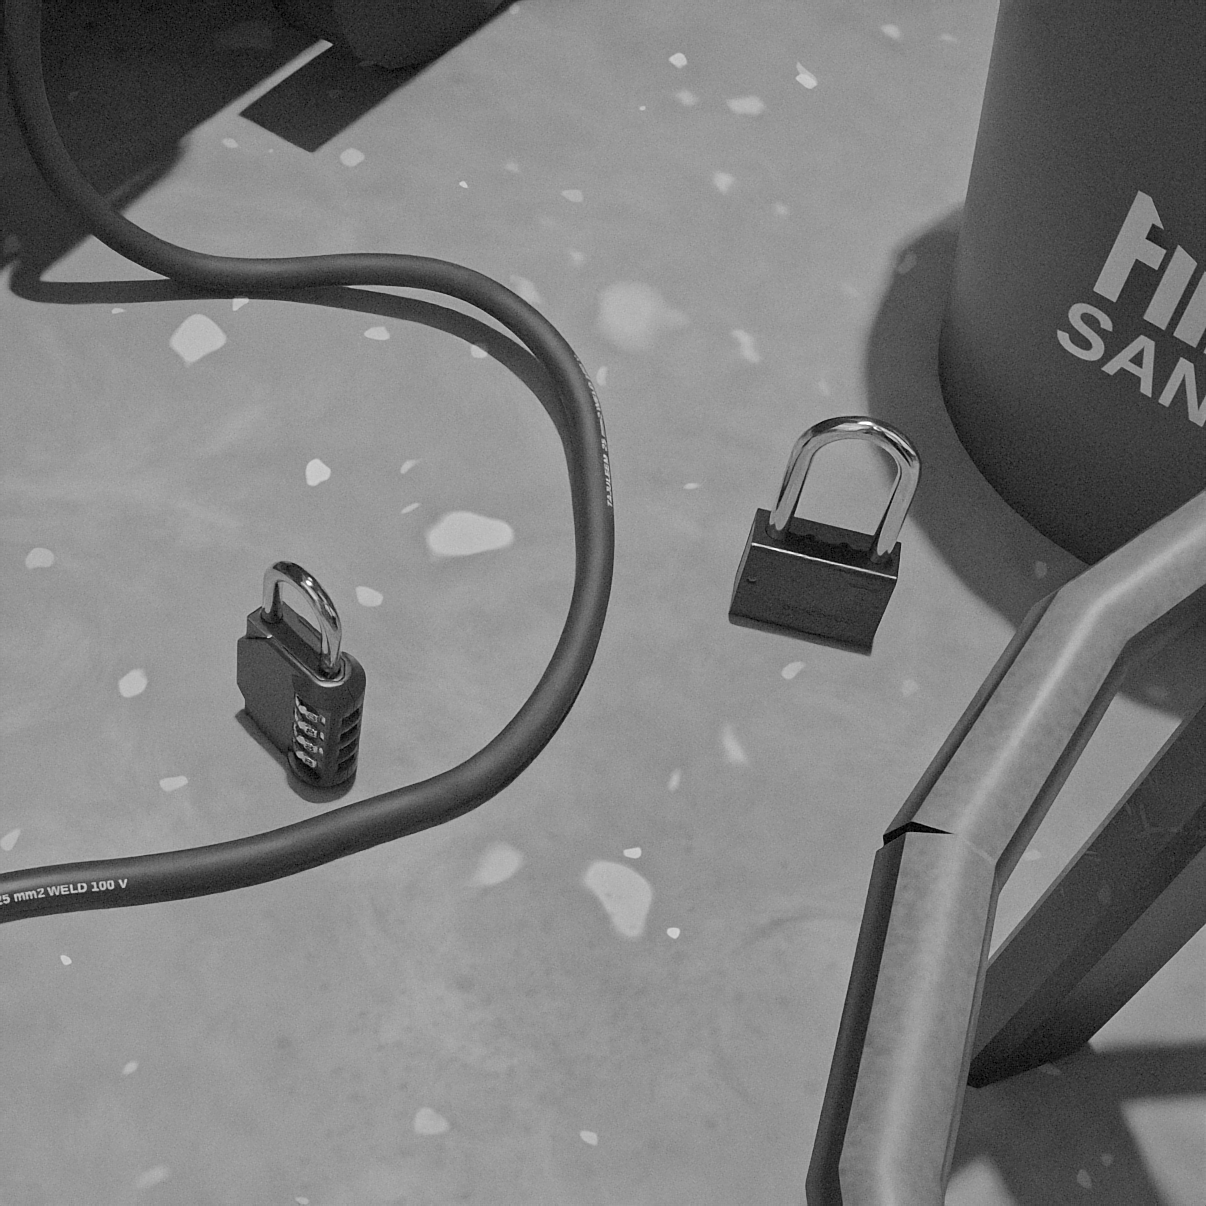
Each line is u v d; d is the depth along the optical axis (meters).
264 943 0.600
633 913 0.625
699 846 0.644
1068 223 0.644
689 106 0.874
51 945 0.588
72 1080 0.563
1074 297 0.660
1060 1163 0.592
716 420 0.759
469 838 0.633
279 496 0.706
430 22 0.845
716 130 0.866
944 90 0.911
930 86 0.911
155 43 0.852
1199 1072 0.617
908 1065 0.305
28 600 0.663
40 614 0.660
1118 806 0.497
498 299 0.745
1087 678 0.360
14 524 0.681
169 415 0.722
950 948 0.320
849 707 0.686
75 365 0.730
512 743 0.642
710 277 0.807
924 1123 0.301
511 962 0.609
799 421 0.765
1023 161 0.657
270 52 0.858
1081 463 0.707
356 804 0.622
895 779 0.670
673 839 0.644
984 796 0.338
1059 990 0.543
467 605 0.689
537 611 0.692
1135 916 0.504
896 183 0.862
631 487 0.732
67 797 0.620
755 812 0.654
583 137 0.850
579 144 0.847
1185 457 0.673
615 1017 0.602
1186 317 0.620
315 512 0.704
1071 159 0.627
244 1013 0.585
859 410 0.773
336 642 0.587
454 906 0.617
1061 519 0.735
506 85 0.865
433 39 0.856
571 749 0.659
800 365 0.783
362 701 0.609
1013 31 0.647
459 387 0.750
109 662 0.653
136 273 0.763
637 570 0.709
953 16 0.951
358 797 0.636
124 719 0.641
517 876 0.627
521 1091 0.583
